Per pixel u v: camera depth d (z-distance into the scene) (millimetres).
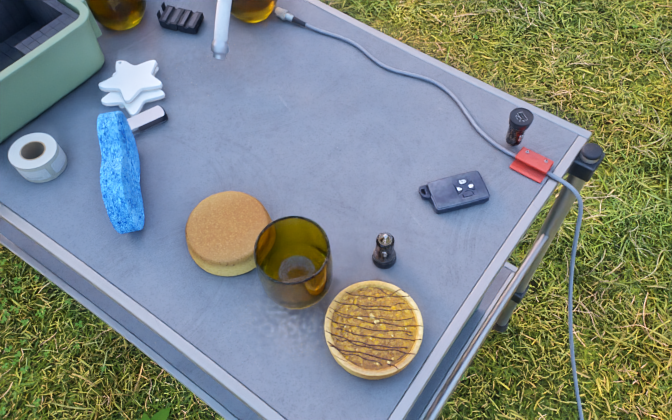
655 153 1490
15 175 787
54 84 816
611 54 1650
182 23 896
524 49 1672
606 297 1306
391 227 732
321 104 831
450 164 775
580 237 1385
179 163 789
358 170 775
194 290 700
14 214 758
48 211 759
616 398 1213
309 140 801
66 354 1291
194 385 1047
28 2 860
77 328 1311
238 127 816
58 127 824
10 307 1322
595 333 1259
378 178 768
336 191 760
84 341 1303
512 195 749
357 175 771
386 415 625
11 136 818
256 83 853
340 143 797
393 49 877
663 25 1674
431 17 1747
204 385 1046
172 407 1228
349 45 884
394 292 661
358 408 629
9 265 1398
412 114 817
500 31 1709
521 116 742
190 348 666
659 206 1413
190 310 688
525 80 1619
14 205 765
